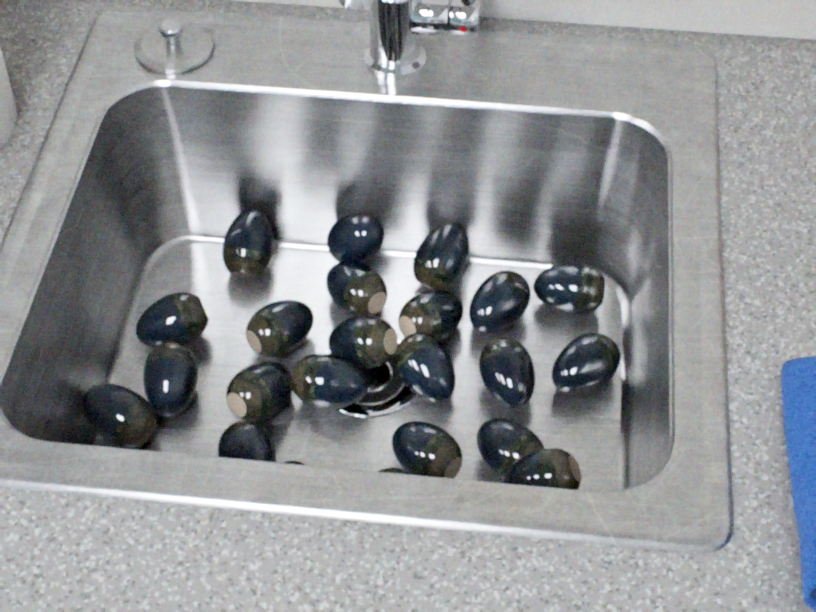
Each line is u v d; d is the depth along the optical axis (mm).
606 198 1249
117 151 1228
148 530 927
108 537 924
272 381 1172
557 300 1248
